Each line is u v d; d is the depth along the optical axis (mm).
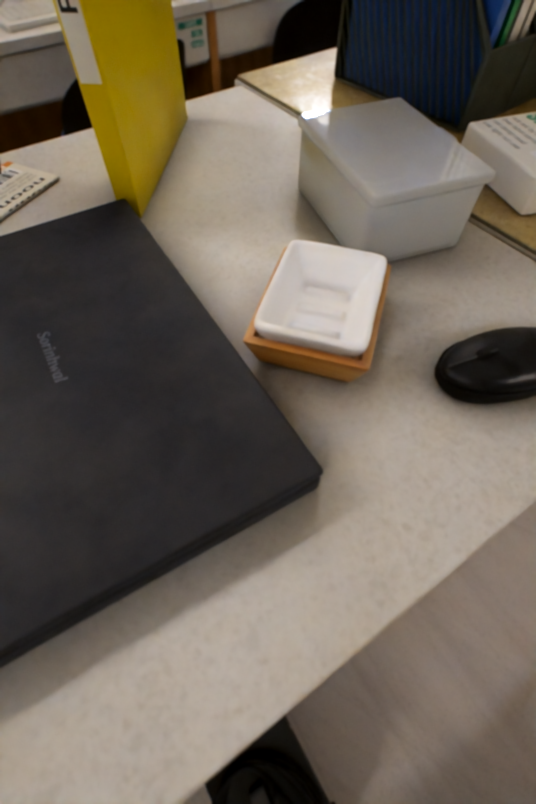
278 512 273
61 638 234
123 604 244
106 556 231
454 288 390
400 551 258
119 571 226
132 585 235
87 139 568
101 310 340
